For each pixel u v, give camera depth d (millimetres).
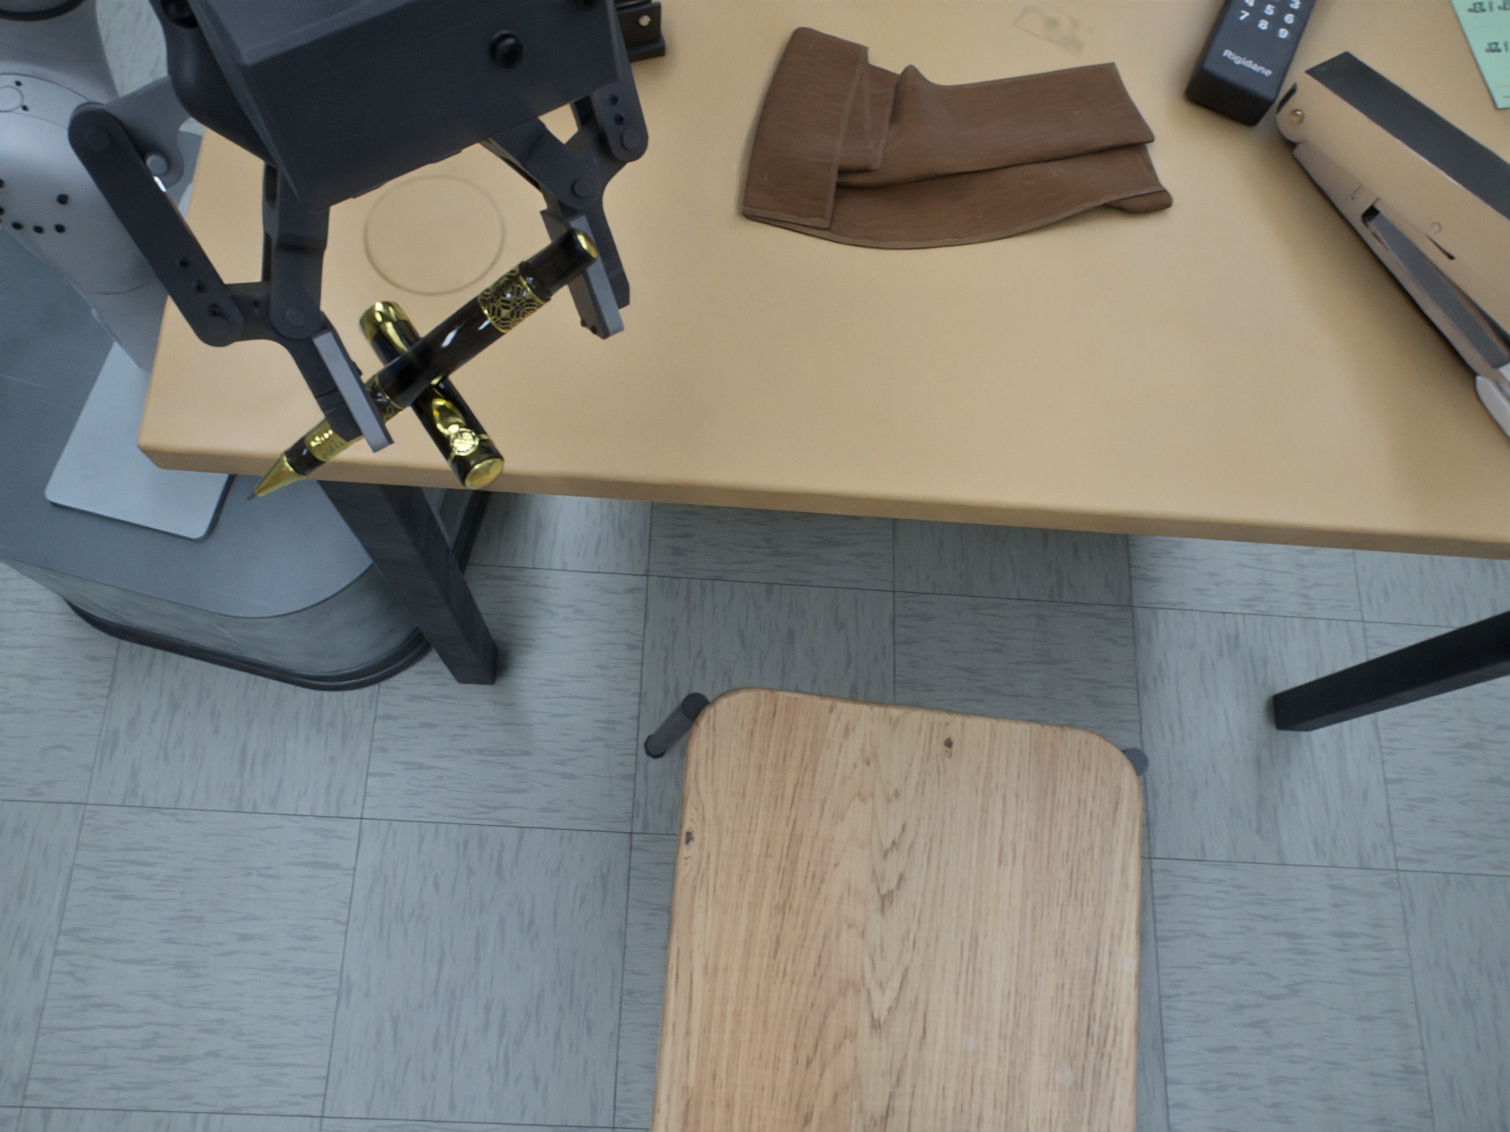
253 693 1250
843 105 608
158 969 1159
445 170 586
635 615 1308
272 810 1214
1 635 1250
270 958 1170
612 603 1310
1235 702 1327
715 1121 738
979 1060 760
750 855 791
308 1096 1134
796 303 577
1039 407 569
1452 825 1301
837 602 1330
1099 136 610
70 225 773
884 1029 762
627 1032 1173
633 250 579
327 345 293
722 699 823
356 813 1220
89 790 1207
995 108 621
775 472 548
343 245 568
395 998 1167
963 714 833
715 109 609
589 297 322
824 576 1338
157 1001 1150
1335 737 1323
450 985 1174
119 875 1184
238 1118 1124
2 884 1173
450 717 1258
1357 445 575
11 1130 1107
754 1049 753
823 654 1310
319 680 1227
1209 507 559
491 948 1188
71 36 697
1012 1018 770
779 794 805
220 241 564
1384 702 1149
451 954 1184
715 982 764
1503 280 547
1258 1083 1201
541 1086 1152
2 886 1173
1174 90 636
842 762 815
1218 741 1312
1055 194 597
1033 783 820
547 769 1248
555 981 1183
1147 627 1348
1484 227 543
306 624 1032
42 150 719
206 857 1195
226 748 1230
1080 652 1332
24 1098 1116
